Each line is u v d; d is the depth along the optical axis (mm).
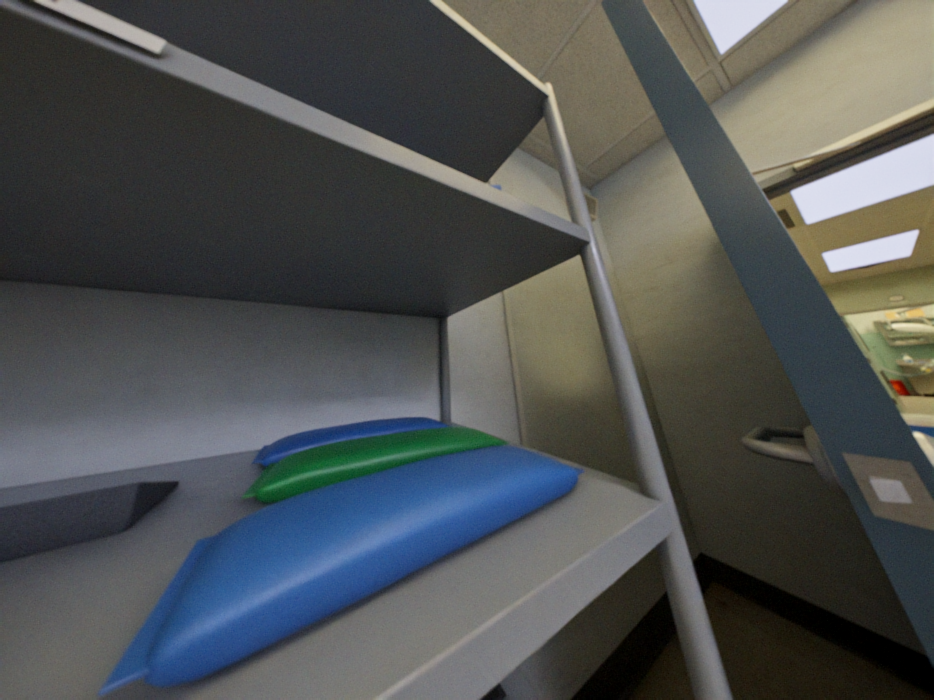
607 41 916
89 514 199
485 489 195
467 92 411
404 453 301
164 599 123
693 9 839
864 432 189
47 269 333
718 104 1132
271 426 464
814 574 781
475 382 723
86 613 134
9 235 256
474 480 203
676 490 1060
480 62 372
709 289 1082
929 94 715
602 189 1595
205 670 99
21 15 106
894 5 780
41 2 107
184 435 406
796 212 2037
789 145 933
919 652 639
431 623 121
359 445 313
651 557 855
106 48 117
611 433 962
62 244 276
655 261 1279
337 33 334
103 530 201
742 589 899
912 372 4959
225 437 429
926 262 3265
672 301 1194
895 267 3410
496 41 904
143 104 141
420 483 195
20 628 127
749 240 255
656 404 1199
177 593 126
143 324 423
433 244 307
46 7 110
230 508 238
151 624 110
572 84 1050
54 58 120
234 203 223
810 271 220
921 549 167
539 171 1385
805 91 915
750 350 956
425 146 506
